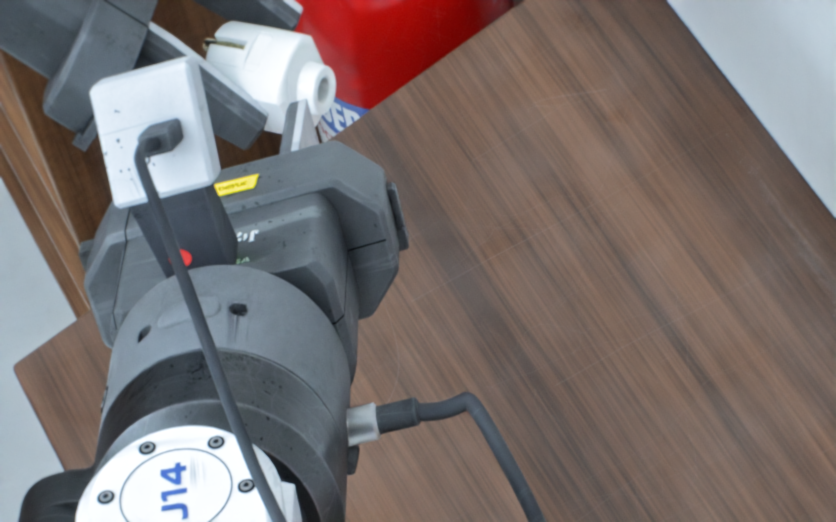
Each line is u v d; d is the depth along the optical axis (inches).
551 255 50.41
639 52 52.45
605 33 52.85
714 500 47.15
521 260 50.48
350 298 33.78
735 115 51.26
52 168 63.47
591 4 53.28
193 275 31.63
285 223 33.33
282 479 29.97
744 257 49.60
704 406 48.15
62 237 79.73
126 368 31.05
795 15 46.72
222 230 31.95
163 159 30.94
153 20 62.16
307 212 33.37
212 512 27.32
